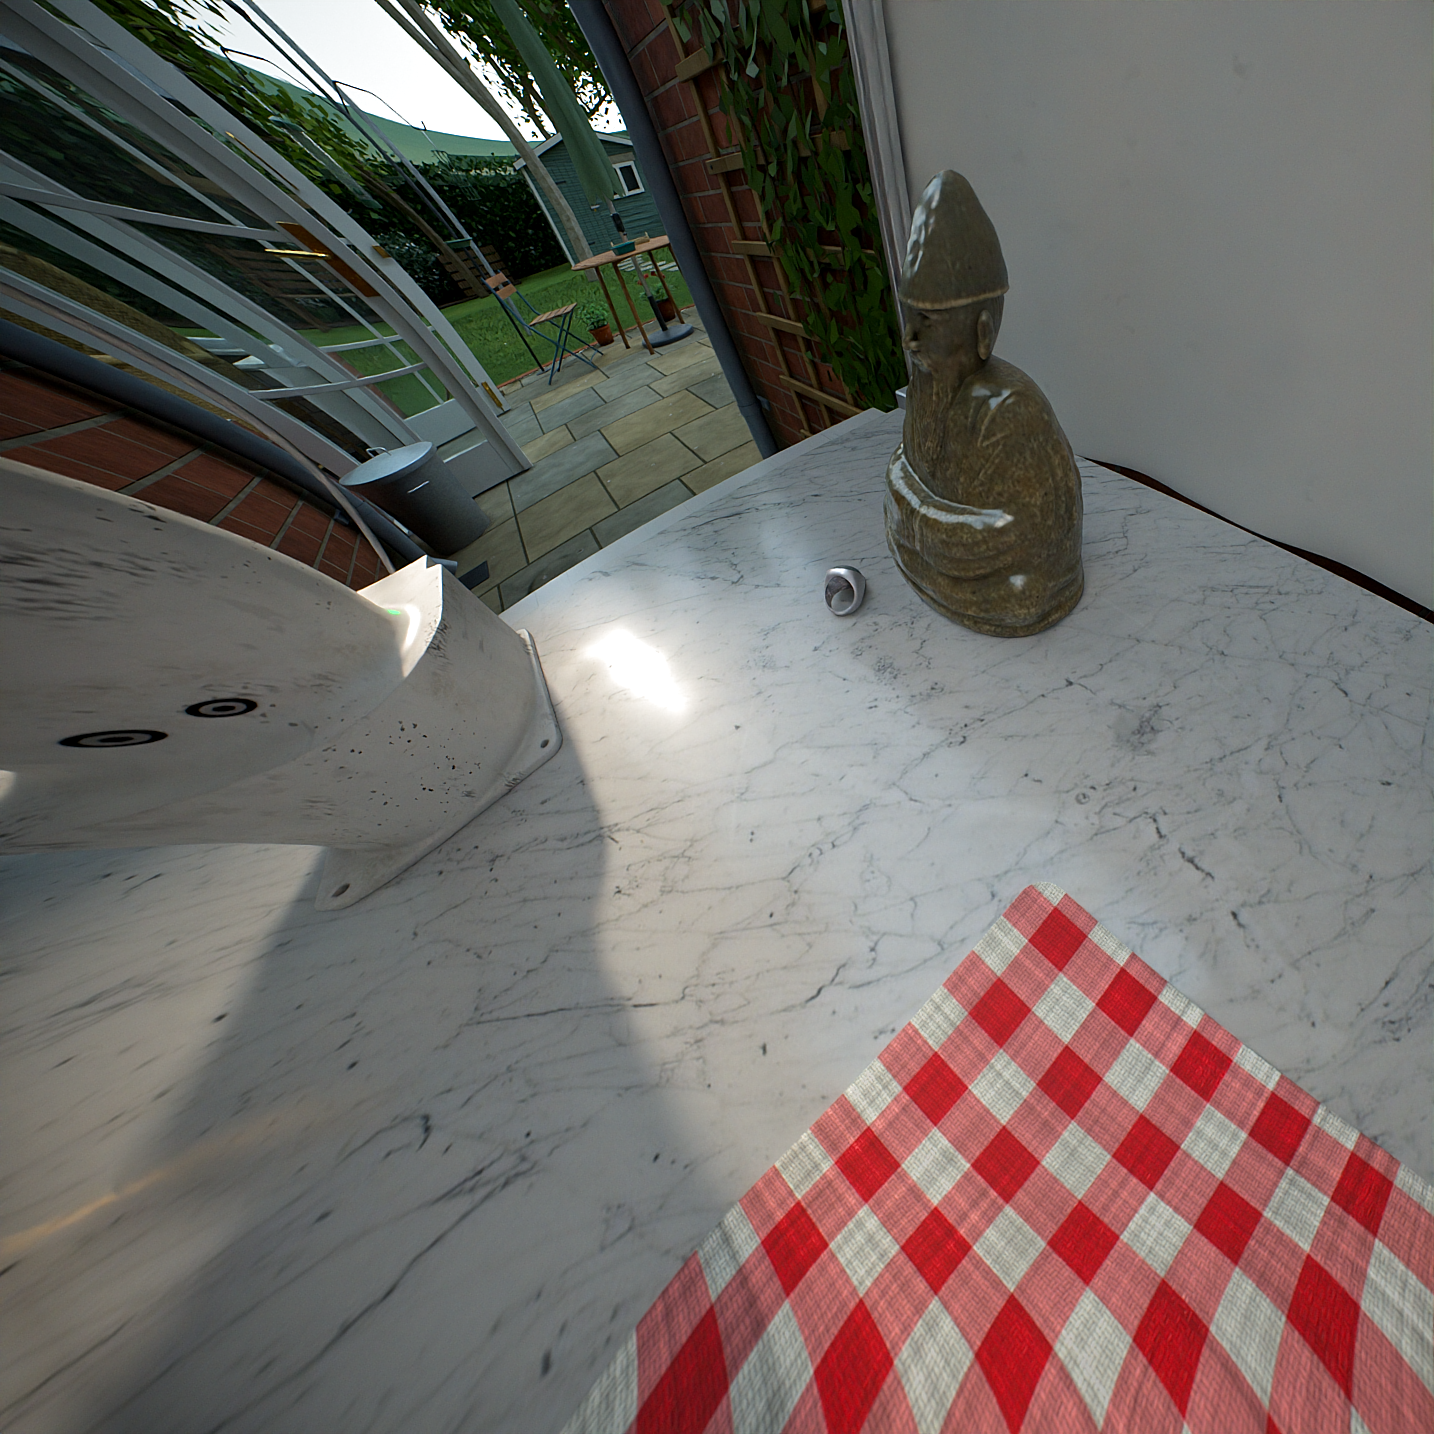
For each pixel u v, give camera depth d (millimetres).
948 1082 139
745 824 197
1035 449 210
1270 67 163
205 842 138
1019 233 301
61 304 1267
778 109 622
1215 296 247
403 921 158
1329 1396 90
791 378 1242
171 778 128
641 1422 91
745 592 291
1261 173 193
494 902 166
